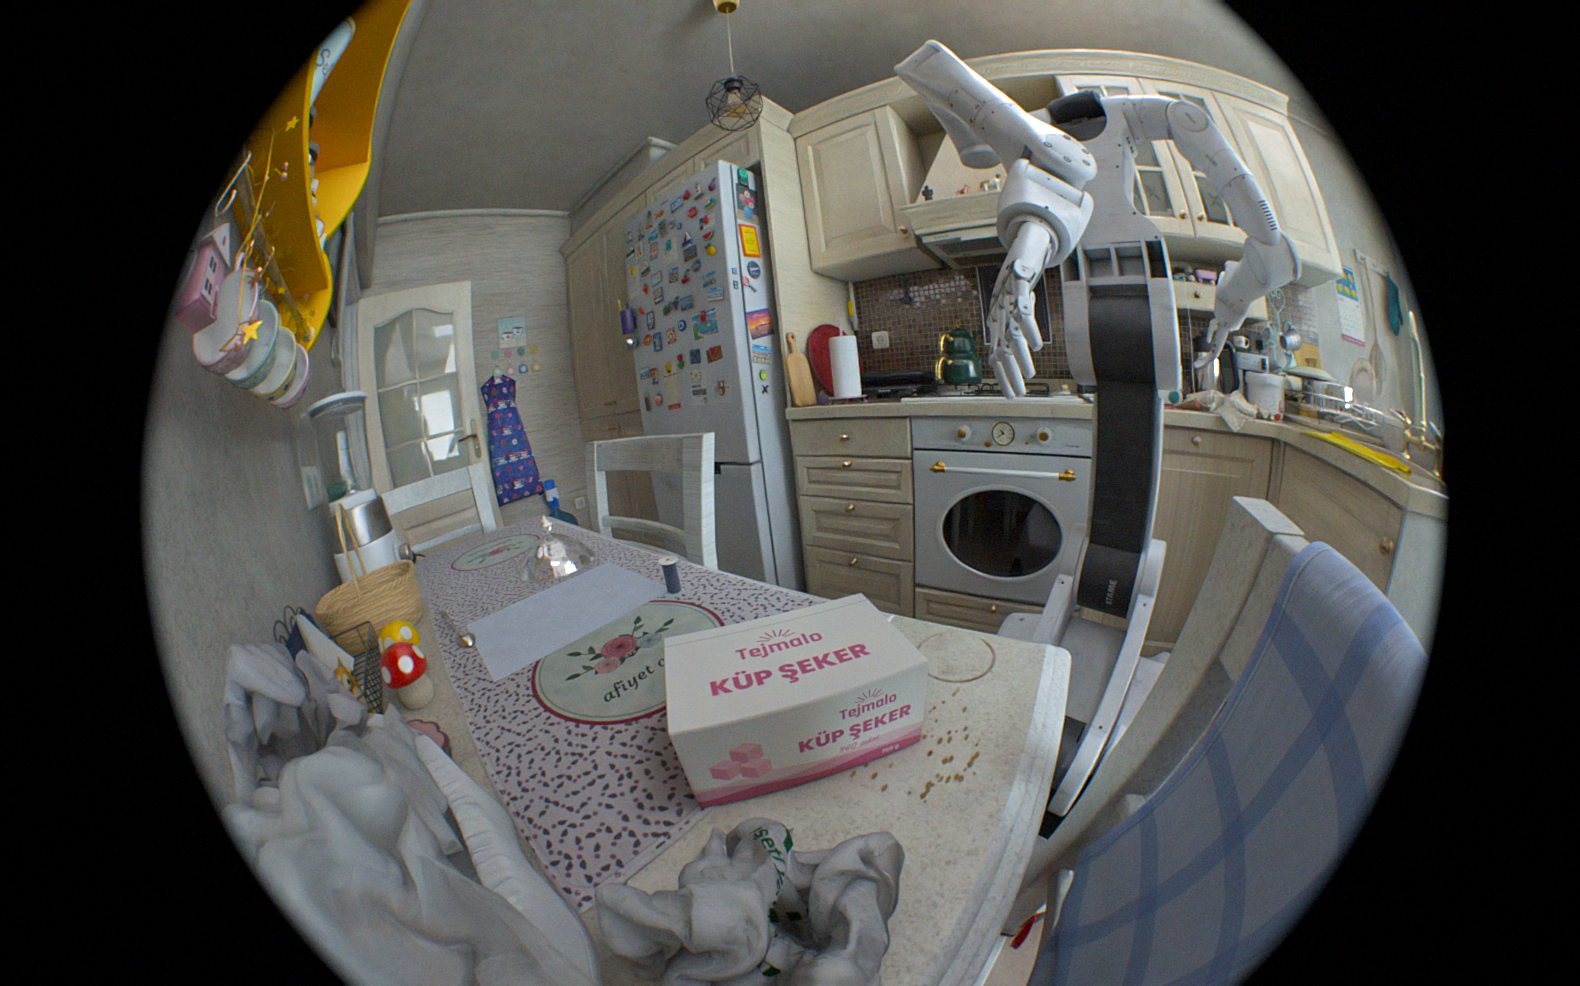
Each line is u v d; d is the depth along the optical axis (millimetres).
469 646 364
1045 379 1412
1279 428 506
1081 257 467
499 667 334
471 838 81
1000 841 150
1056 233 280
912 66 348
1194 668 123
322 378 549
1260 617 83
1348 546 213
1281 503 524
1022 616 923
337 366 742
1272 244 191
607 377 2276
